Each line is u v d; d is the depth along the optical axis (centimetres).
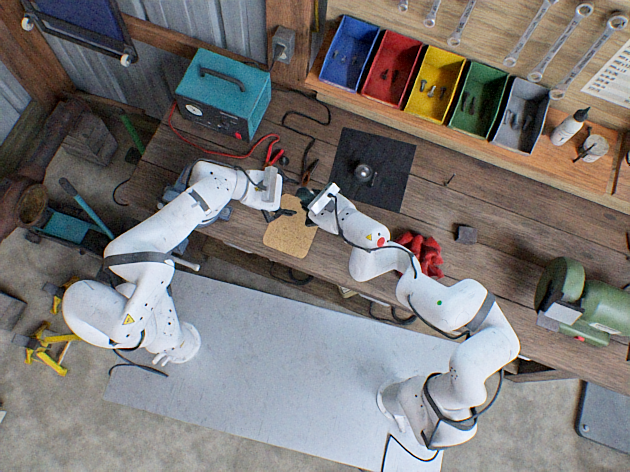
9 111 248.2
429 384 121.8
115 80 243.4
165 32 185.1
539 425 240.9
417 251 163.2
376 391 158.3
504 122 139.9
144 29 185.2
